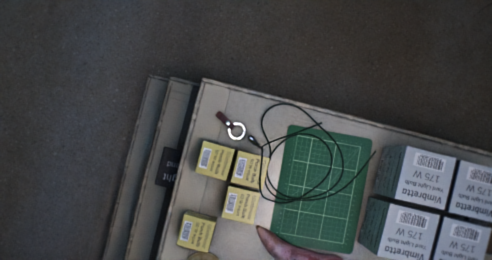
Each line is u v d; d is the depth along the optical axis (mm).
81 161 2366
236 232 1511
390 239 1286
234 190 1399
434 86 2375
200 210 1513
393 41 2381
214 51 2380
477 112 2372
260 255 1509
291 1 2386
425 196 1289
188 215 1397
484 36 2382
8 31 2383
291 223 1509
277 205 1511
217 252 1509
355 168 1514
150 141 2217
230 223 1512
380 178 1461
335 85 2375
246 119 1520
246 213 1397
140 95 2374
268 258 1509
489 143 2368
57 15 2385
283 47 2380
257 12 2385
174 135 1868
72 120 2371
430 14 2385
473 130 2370
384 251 1285
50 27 2383
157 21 2384
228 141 1518
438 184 1290
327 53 2380
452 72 2377
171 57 2379
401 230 1287
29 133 2369
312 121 1520
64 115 2371
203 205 1513
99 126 2370
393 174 1346
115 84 2375
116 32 2382
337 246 1507
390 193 1333
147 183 1863
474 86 2376
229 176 1515
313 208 1510
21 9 2386
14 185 2362
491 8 2386
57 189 2362
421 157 1292
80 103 2373
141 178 2213
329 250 1507
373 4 2386
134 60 2379
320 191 1512
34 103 2373
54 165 2365
